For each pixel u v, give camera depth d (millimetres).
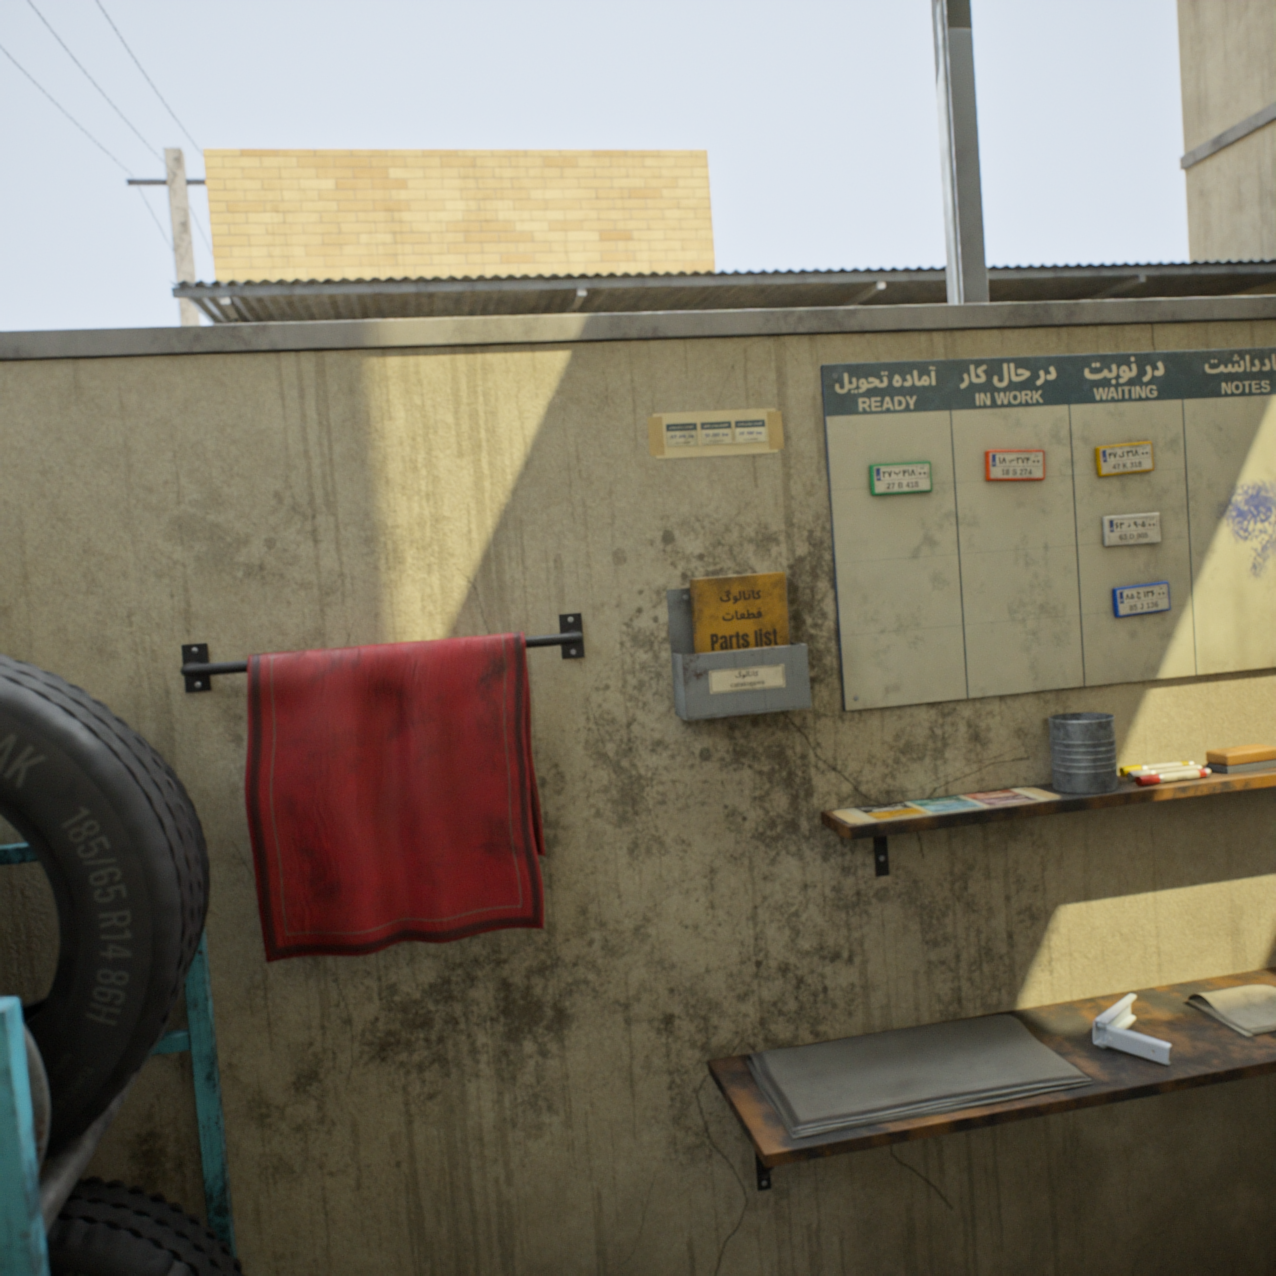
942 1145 1824
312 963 1613
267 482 1577
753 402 1716
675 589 1698
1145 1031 1720
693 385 1696
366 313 6335
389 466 1610
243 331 1554
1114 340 1835
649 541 1691
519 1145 1683
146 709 1556
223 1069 1593
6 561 1513
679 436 1693
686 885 1721
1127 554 1841
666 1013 1722
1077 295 7180
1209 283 7114
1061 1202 1872
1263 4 7065
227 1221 1553
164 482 1550
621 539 1682
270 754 1491
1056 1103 1527
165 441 1548
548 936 1681
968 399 1774
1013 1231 1856
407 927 1547
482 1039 1666
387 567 1614
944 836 1806
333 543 1598
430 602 1628
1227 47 7395
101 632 1540
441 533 1628
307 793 1492
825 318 1724
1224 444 1870
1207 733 1897
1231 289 7351
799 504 1736
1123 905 1876
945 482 1771
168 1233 1406
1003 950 1834
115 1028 1128
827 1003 1775
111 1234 1358
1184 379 1850
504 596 1650
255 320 6273
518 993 1675
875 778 1778
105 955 1122
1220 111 7505
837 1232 1792
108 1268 1331
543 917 1578
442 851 1535
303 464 1586
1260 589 1894
